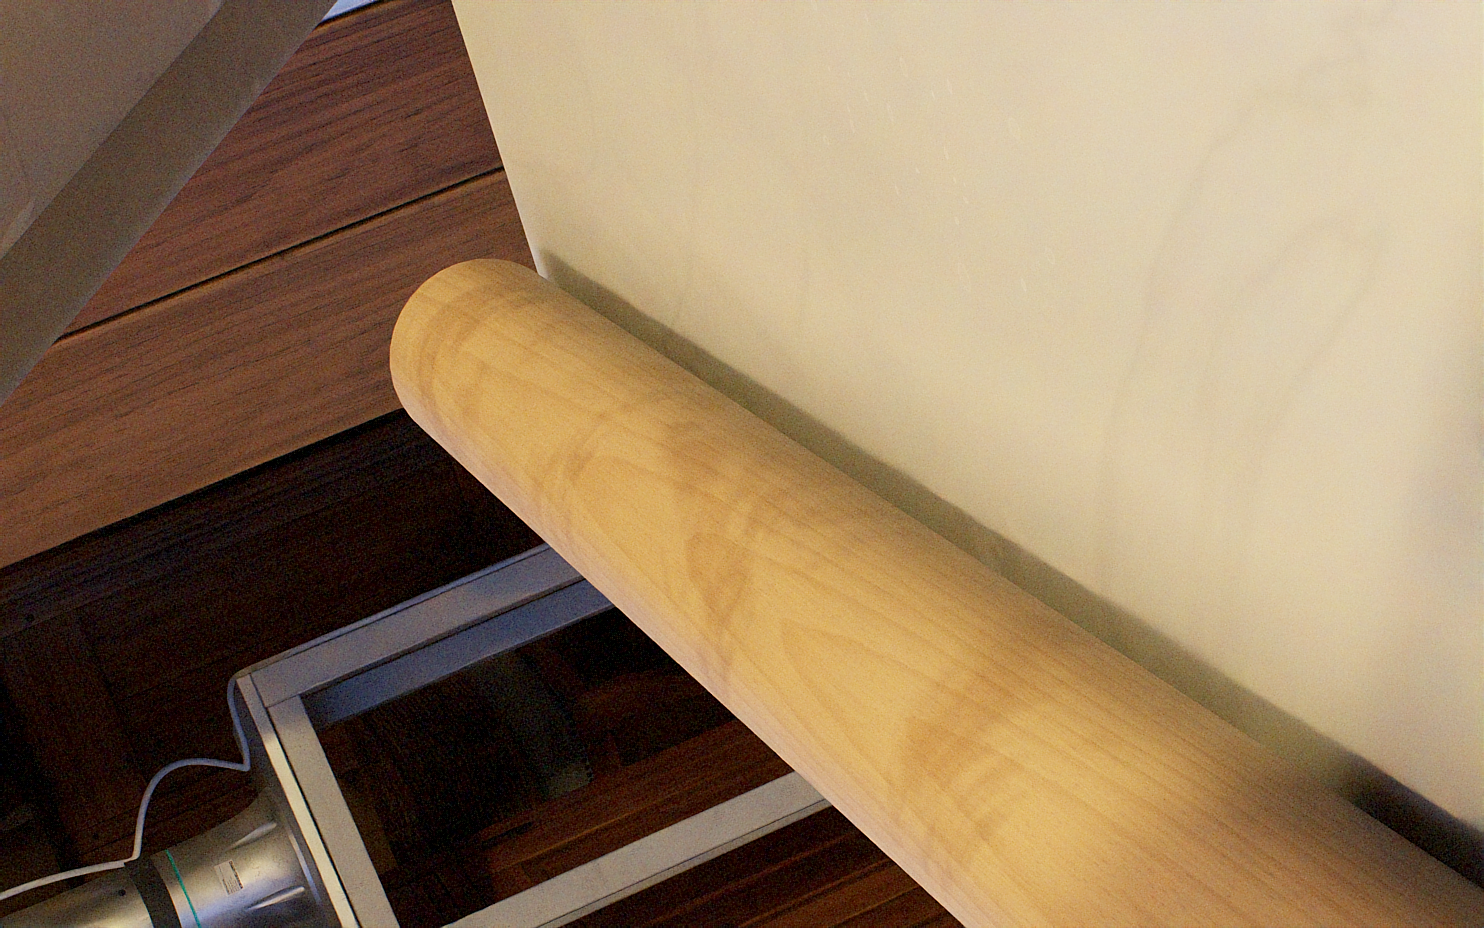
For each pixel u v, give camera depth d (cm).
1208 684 47.2
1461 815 40.6
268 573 513.7
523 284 74.4
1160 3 39.4
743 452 59.2
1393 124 35.0
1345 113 35.9
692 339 68.1
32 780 506.7
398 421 518.1
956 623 49.3
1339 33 35.3
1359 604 40.9
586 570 63.6
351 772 530.9
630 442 62.1
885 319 54.9
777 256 59.5
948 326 51.9
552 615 351.9
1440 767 40.6
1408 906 38.1
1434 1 33.1
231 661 516.4
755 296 62.1
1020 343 49.0
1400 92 34.5
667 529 58.5
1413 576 39.1
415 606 314.1
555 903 310.7
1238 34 37.7
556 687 421.9
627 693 416.0
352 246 218.9
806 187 56.1
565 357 67.8
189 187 212.2
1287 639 43.7
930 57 47.7
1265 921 39.0
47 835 513.2
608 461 62.3
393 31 213.0
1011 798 44.8
